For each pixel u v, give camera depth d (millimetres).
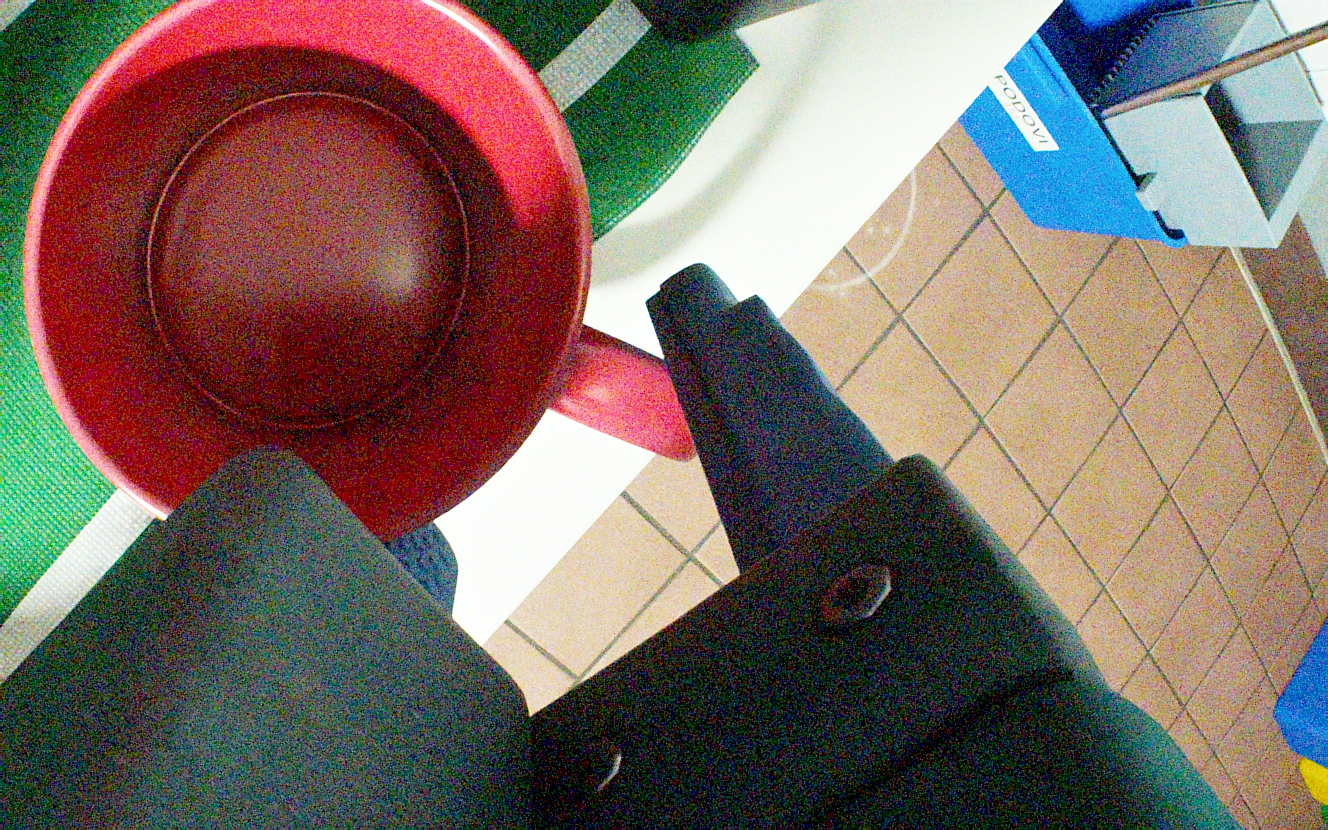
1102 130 1142
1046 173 1264
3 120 185
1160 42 1115
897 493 51
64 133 113
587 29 233
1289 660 1842
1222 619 1709
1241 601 1727
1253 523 1707
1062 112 1129
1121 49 1322
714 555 1280
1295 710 1784
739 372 106
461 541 241
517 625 1196
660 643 54
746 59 252
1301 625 1841
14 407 195
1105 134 1143
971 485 1417
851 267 1302
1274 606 1781
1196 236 1152
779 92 257
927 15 271
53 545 202
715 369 111
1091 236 1454
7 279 191
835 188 267
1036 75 1072
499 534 245
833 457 80
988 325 1396
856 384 1326
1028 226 1404
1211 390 1607
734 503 86
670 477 1246
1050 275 1429
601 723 51
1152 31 1153
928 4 271
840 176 267
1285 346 1655
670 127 246
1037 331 1432
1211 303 1583
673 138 246
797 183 262
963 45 277
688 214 252
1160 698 1665
